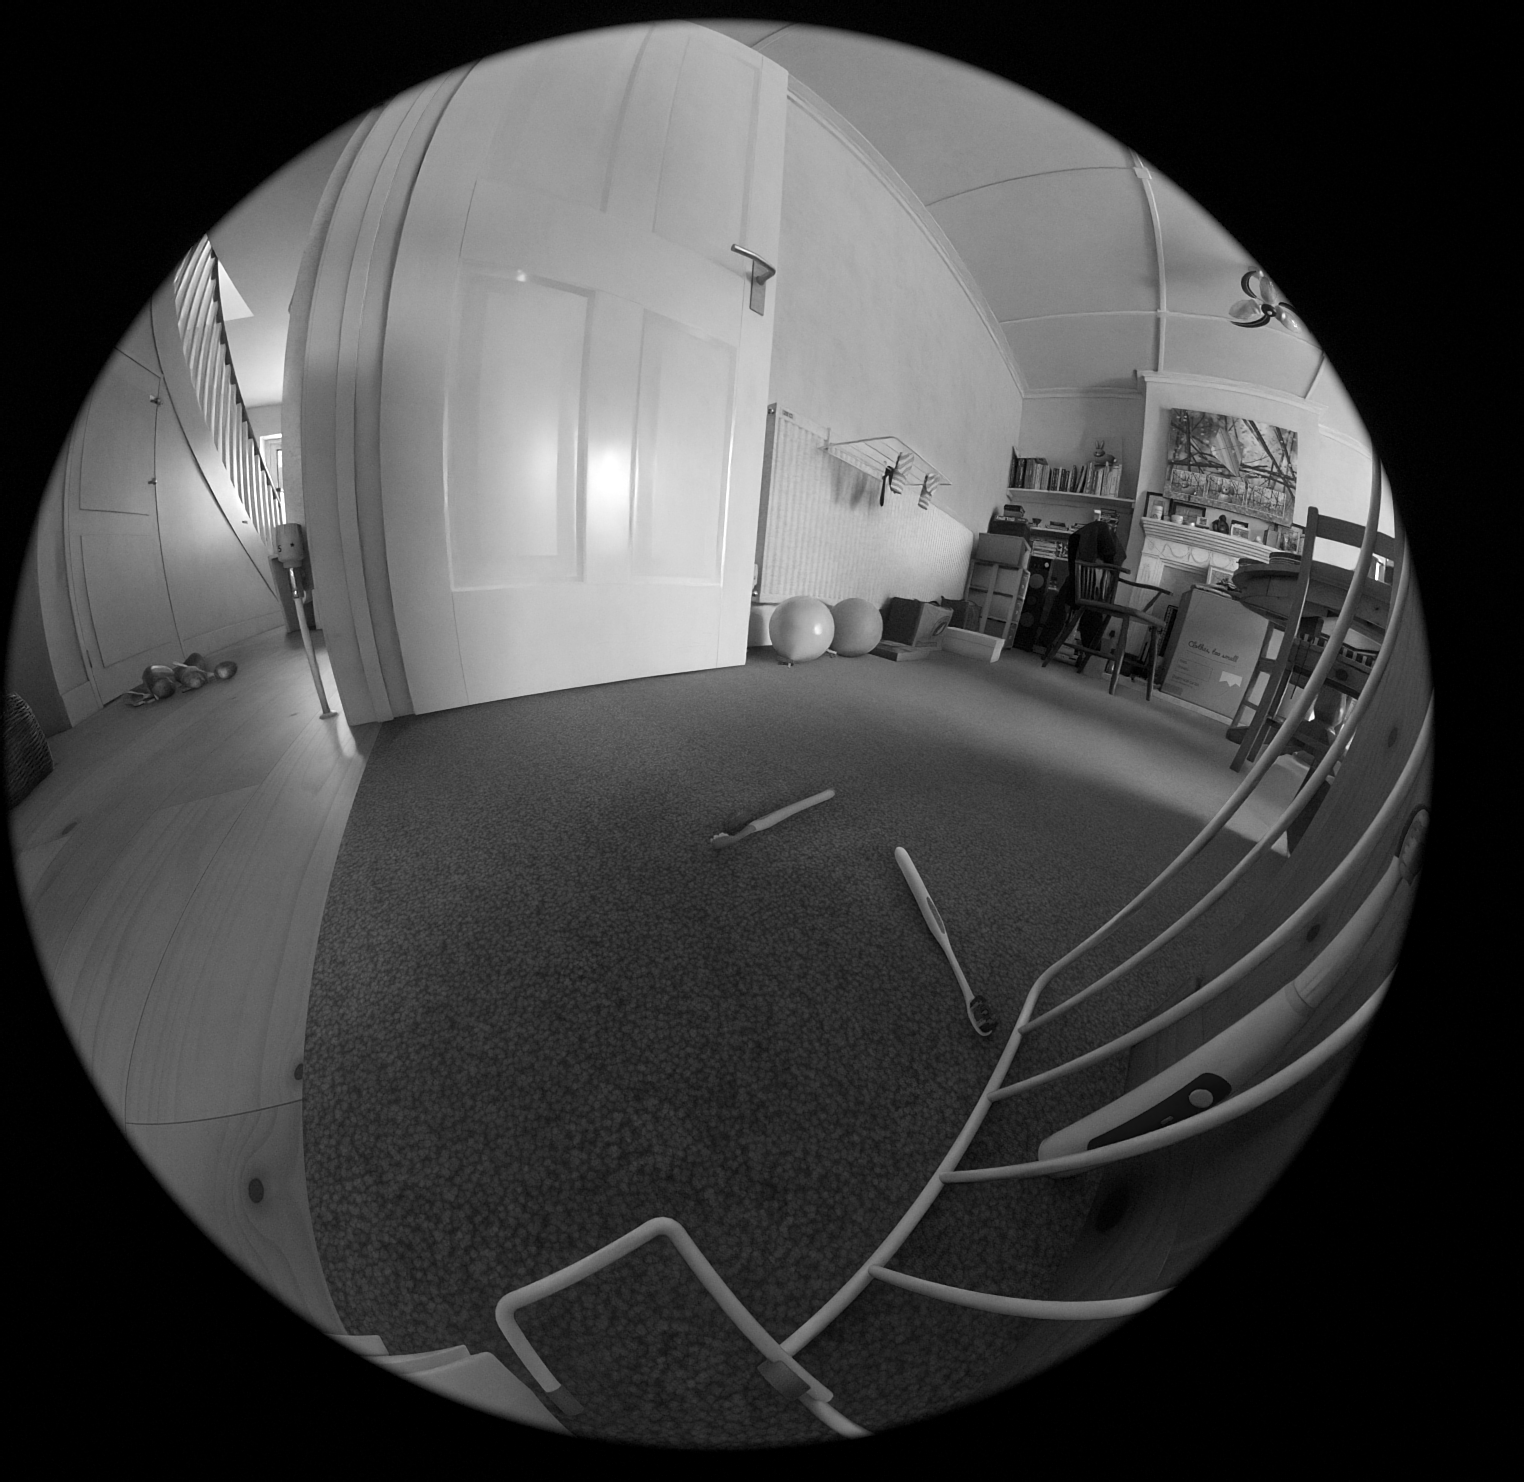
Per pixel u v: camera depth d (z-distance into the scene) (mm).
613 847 340
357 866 262
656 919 270
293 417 336
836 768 516
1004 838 376
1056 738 708
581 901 277
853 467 1181
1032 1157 106
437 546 484
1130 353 1123
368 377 327
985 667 1474
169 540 726
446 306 318
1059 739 704
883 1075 166
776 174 410
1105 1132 79
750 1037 190
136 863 156
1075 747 666
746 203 438
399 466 399
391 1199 76
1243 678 1148
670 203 381
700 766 496
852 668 1125
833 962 241
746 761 518
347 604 452
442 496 457
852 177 642
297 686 694
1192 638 1367
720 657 943
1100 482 1835
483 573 555
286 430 338
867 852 355
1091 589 1542
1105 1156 51
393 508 419
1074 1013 179
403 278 257
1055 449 2121
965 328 1380
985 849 359
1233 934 108
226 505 1130
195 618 990
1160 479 1449
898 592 1677
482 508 505
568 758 488
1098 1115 89
